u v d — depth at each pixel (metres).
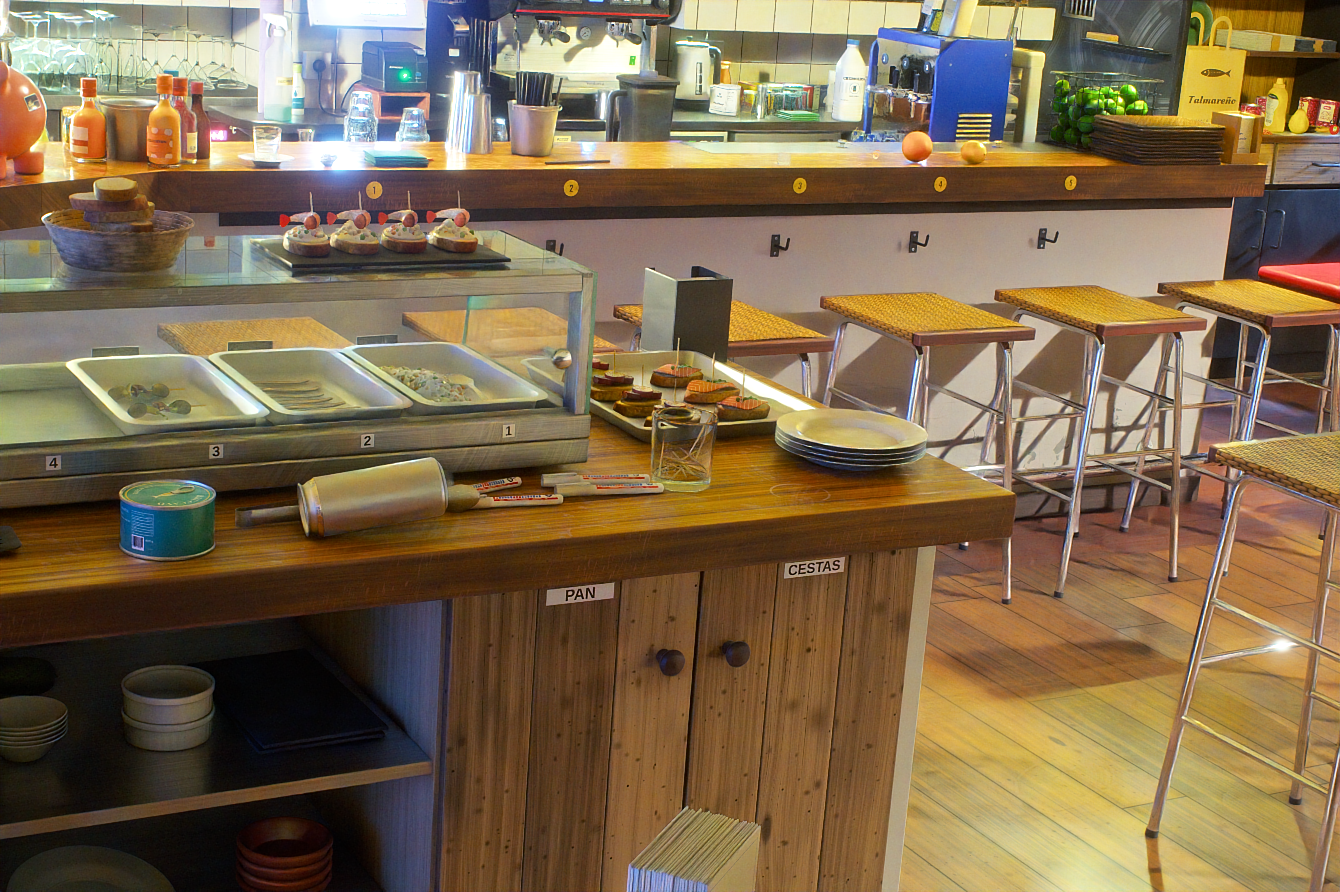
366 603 2.291
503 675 2.518
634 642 2.596
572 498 2.539
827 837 2.831
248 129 6.274
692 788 2.699
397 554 2.297
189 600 2.191
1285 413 7.356
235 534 2.321
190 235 4.561
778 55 7.748
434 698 2.513
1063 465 5.759
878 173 5.264
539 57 7.018
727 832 1.187
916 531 2.631
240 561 2.236
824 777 2.800
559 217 4.968
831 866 2.848
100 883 2.639
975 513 2.670
